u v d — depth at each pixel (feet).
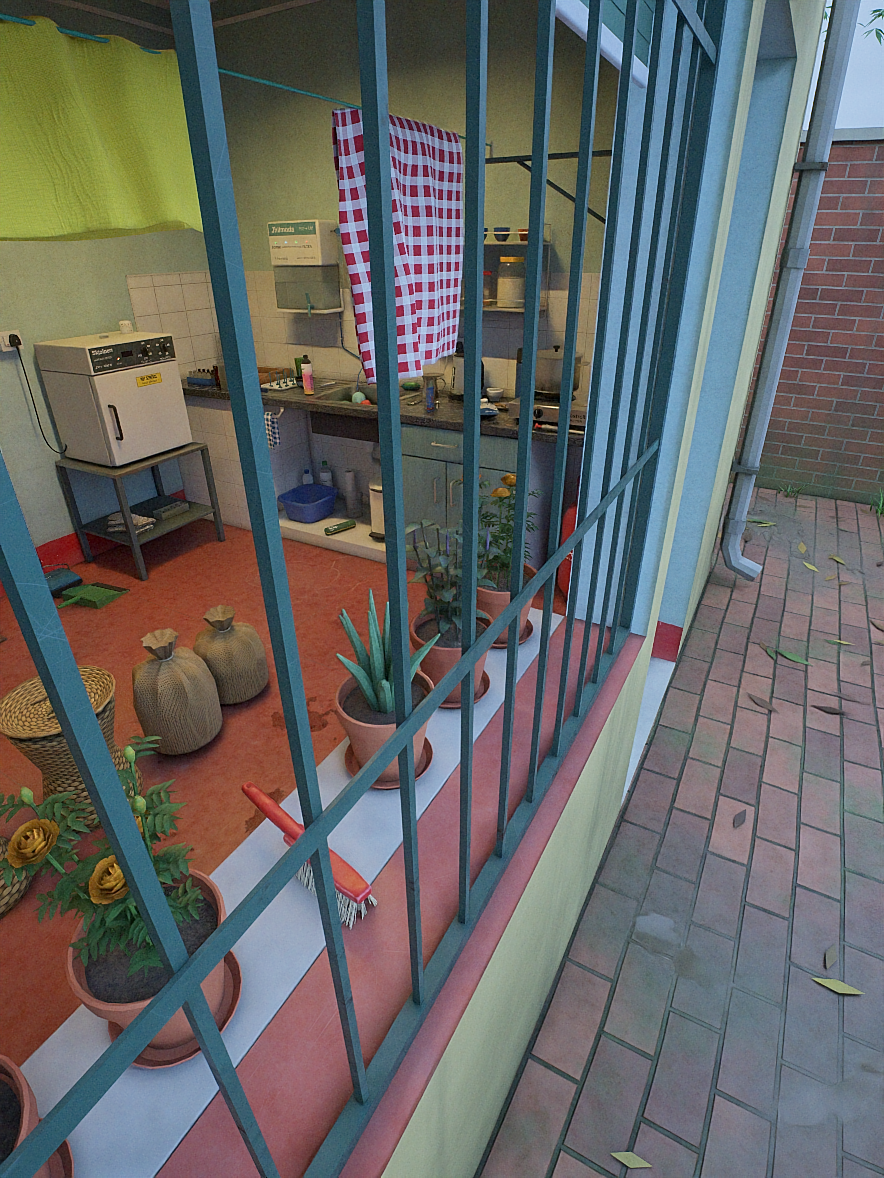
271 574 1.053
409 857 1.937
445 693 1.811
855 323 12.440
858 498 13.802
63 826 1.872
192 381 12.028
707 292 3.577
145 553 11.845
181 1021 2.174
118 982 2.099
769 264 7.462
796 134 6.985
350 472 12.678
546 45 1.471
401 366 3.421
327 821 1.379
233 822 6.257
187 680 6.737
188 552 11.861
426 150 3.282
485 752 3.697
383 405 1.252
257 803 3.076
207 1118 2.103
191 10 0.686
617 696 4.140
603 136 8.324
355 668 3.129
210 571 11.152
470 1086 2.917
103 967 2.145
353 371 11.978
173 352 10.458
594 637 4.765
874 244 11.730
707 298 3.626
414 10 8.734
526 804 3.243
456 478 9.664
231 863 3.031
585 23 2.336
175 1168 1.974
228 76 10.581
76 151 1.782
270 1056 2.281
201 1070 2.236
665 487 4.202
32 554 0.685
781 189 6.699
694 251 3.518
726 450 7.862
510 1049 3.759
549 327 9.798
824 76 7.109
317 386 11.717
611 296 3.844
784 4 4.136
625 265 3.728
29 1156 0.841
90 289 10.490
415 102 9.304
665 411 3.929
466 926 2.655
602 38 2.515
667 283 3.241
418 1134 2.256
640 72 3.034
